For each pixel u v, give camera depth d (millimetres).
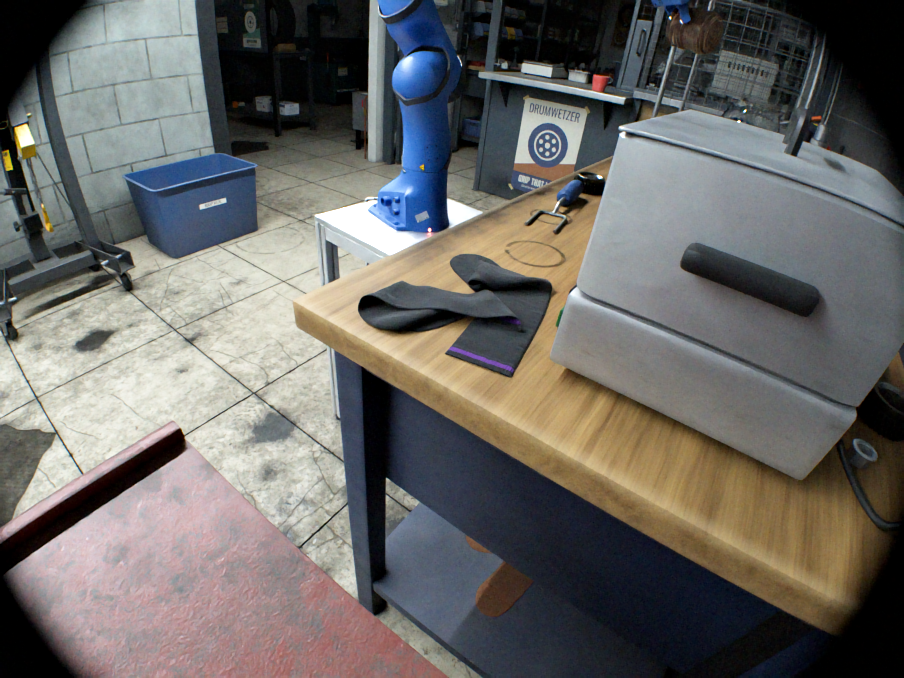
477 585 919
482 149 3532
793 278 259
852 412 275
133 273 2198
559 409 385
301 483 1308
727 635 417
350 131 5275
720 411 336
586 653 817
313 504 1255
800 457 310
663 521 315
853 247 233
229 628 202
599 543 472
